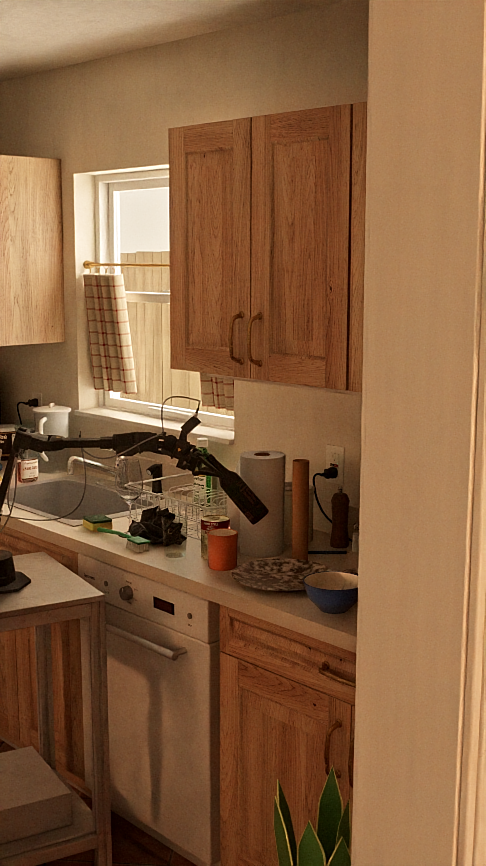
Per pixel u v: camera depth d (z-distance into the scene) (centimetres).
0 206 384.9
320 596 241.7
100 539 308.8
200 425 372.3
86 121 385.7
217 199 289.6
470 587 92.3
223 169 286.7
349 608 245.3
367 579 100.5
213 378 357.2
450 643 94.0
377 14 91.9
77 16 309.3
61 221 403.6
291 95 309.6
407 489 95.6
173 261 306.3
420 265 91.7
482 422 89.4
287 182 269.5
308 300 268.8
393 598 98.3
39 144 410.1
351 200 255.6
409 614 97.1
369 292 96.3
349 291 259.2
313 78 302.5
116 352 397.8
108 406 413.0
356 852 105.7
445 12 86.7
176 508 346.9
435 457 92.9
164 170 370.9
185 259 302.5
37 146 411.3
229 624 267.6
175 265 305.8
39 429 391.3
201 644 273.6
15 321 395.3
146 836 316.0
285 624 246.5
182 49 342.5
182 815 288.6
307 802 253.7
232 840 276.7
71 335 408.5
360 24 287.7
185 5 295.9
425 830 98.6
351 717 239.7
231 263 289.4
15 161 386.8
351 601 242.4
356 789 105.4
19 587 283.7
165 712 288.8
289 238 271.2
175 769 288.4
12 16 308.7
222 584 266.8
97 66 377.1
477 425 89.9
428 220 90.5
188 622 276.2
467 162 86.9
